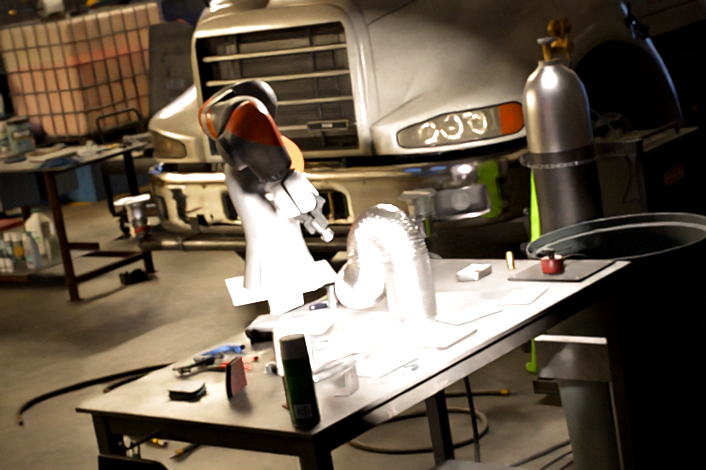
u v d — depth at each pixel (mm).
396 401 3629
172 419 3646
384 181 7035
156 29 11447
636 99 7722
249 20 7422
